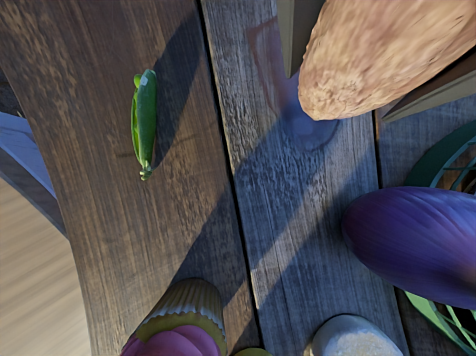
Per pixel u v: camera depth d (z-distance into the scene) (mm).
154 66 91
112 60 89
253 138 101
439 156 109
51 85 86
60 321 142
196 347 64
